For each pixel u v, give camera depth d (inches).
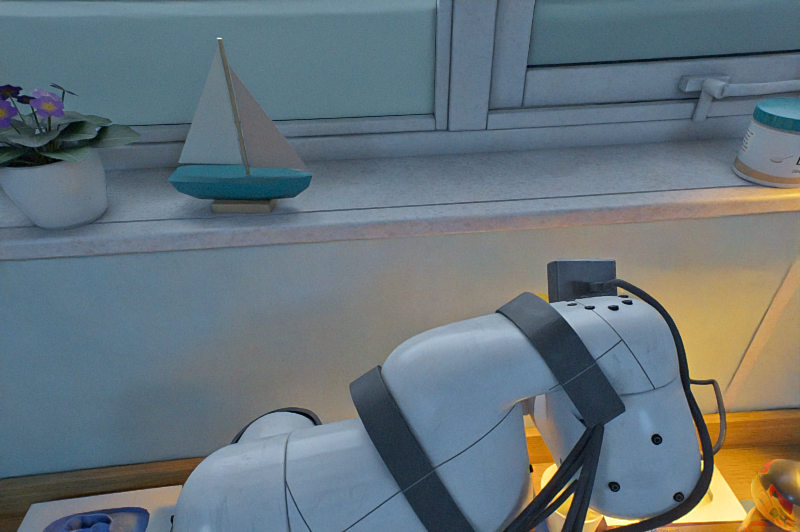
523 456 11.22
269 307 27.58
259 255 25.67
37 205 22.10
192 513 10.53
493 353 10.60
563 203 24.74
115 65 26.80
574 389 10.41
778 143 24.62
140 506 31.72
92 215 23.64
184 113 28.44
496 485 10.63
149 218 24.12
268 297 27.19
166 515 31.21
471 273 27.53
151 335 27.91
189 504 10.68
